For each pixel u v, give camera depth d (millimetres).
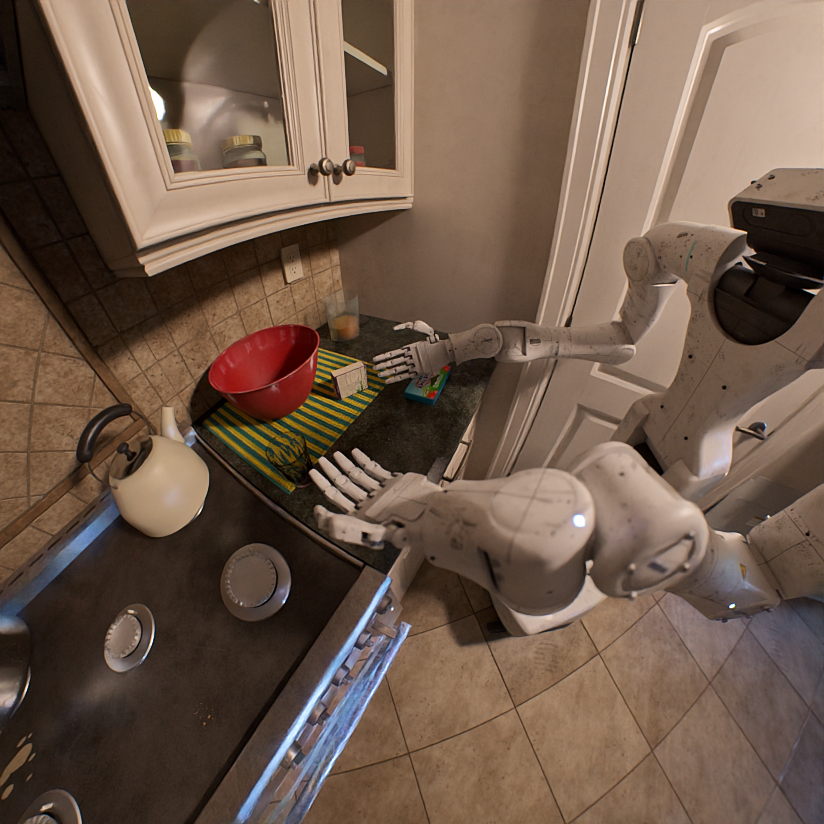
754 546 177
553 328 586
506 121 429
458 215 648
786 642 543
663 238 289
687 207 359
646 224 432
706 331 249
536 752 518
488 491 175
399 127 457
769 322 164
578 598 695
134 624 234
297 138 284
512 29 285
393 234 769
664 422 353
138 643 226
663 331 553
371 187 482
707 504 726
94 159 119
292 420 609
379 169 476
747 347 191
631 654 723
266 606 313
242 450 536
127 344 381
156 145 150
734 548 157
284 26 171
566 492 144
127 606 260
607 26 216
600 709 591
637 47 224
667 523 100
